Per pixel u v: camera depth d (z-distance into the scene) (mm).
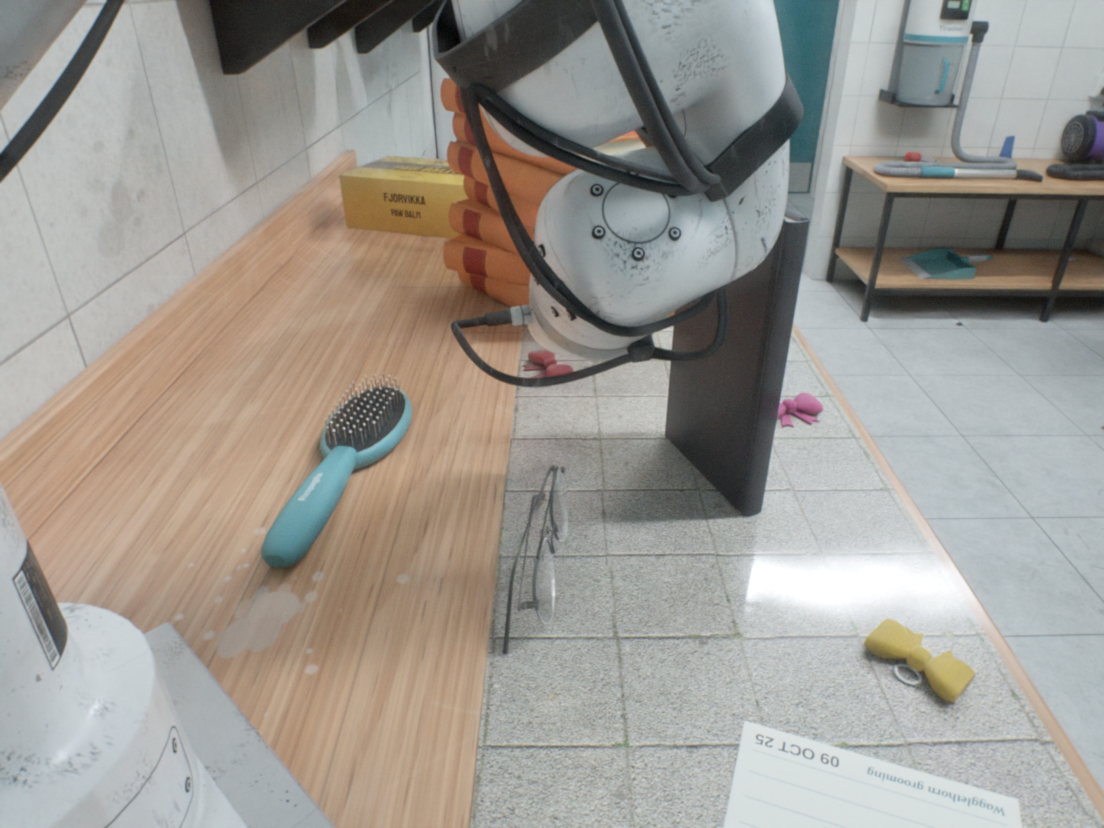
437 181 997
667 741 353
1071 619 1618
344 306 816
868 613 424
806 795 328
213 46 772
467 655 399
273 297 838
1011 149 3068
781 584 444
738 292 455
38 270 511
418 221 1027
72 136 546
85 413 534
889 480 539
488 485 532
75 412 523
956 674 372
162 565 457
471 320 427
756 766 340
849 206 3272
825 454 565
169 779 279
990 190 2739
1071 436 2272
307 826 304
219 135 789
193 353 697
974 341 2866
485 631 414
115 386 572
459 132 780
